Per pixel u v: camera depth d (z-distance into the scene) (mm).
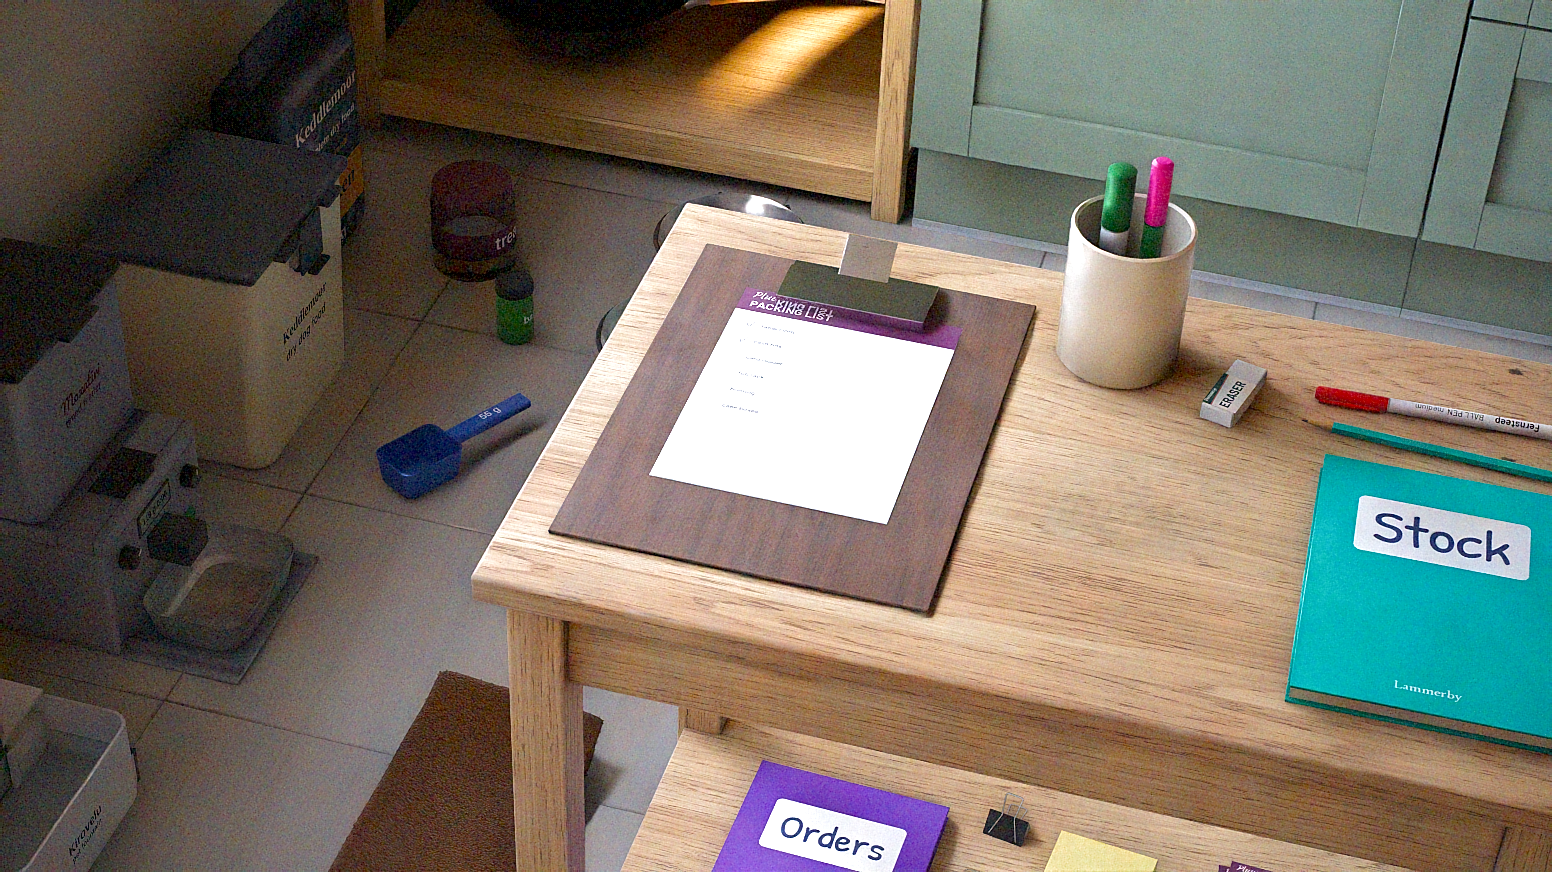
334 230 2774
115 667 2502
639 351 1660
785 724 1515
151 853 2313
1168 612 1479
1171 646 1456
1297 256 3048
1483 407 1647
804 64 3336
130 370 2702
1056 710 1418
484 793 2341
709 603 1471
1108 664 1443
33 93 2587
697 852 1937
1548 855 1403
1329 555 1504
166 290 2615
